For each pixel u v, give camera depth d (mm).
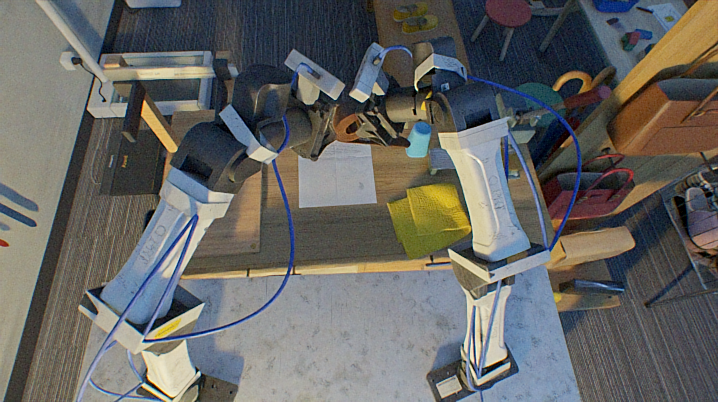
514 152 1017
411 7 2009
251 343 859
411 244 1003
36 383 1596
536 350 879
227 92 854
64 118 1929
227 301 896
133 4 2516
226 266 965
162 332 472
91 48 2188
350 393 824
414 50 565
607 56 1900
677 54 830
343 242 1002
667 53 824
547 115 1972
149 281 421
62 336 1677
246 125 475
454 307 912
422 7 1975
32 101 1725
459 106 507
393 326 888
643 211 2068
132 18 2525
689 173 1778
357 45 2505
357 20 2605
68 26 1845
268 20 2568
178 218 447
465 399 829
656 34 1977
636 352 1753
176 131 1128
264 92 459
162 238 447
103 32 2318
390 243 1007
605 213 1336
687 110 844
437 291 927
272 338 865
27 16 1725
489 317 645
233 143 453
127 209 1945
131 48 2409
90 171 2028
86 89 2120
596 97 673
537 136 2252
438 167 1053
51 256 1776
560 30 2649
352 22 2595
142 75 802
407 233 1014
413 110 610
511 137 520
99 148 2090
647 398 1672
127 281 451
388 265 1231
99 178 2013
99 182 2003
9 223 1564
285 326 877
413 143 1076
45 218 1762
